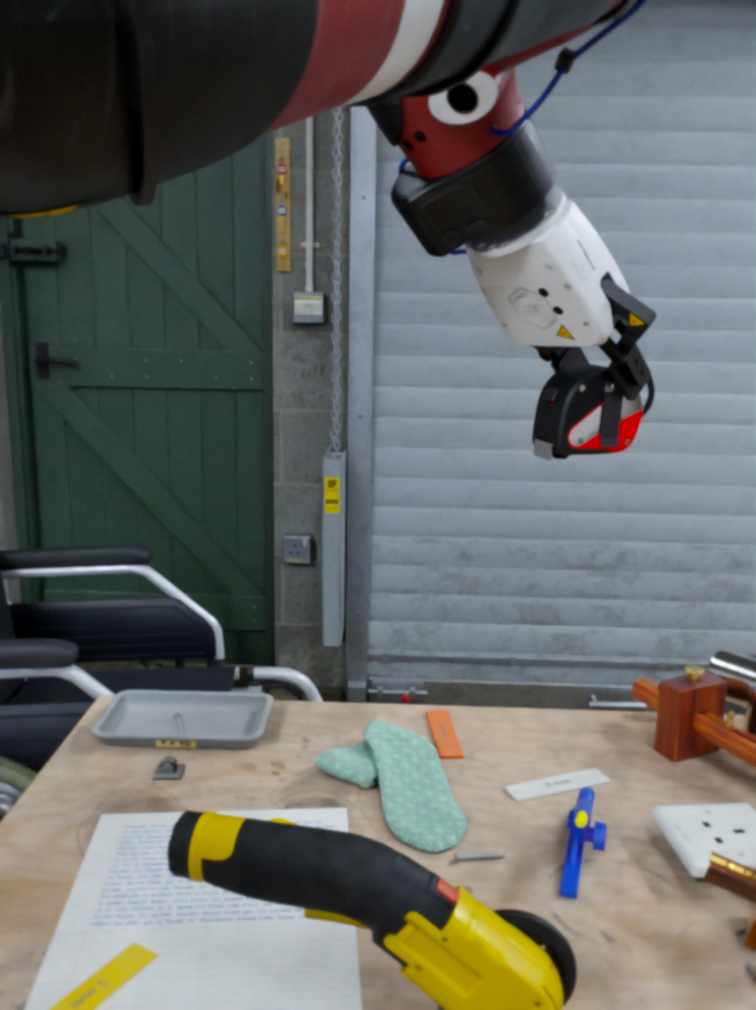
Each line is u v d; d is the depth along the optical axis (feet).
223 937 2.106
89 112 0.641
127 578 10.024
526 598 9.087
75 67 0.613
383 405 8.768
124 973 1.983
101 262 9.303
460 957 1.693
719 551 8.915
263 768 2.862
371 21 0.857
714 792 2.773
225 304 9.355
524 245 2.092
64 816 2.581
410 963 1.718
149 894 2.250
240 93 0.739
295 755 2.946
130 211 9.119
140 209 9.179
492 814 2.632
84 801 2.658
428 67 1.020
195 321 9.401
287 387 8.945
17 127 0.623
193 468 9.735
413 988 1.966
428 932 1.697
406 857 1.761
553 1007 1.682
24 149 0.641
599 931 2.155
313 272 8.702
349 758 2.802
